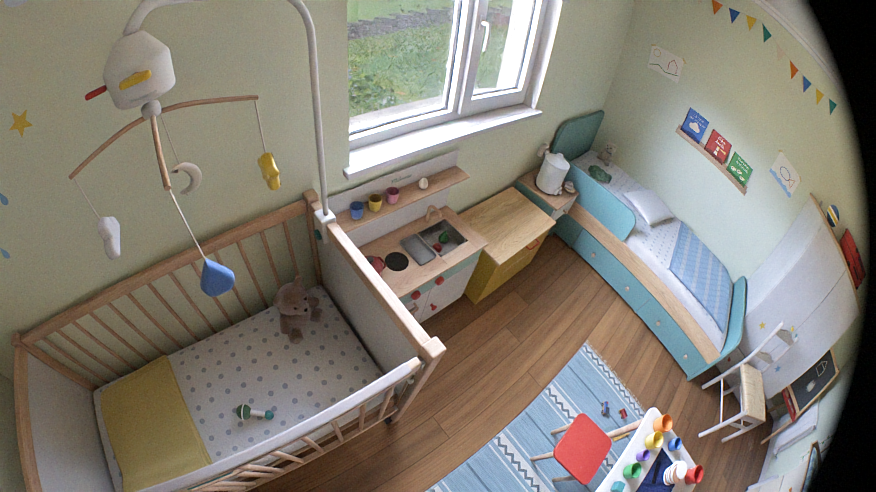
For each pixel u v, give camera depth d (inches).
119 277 32.77
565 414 52.18
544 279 75.61
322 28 27.37
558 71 53.91
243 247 41.98
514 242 62.25
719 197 51.91
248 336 45.49
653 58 55.75
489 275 62.90
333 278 46.26
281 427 36.80
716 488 24.60
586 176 68.36
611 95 76.39
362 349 44.99
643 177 77.80
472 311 70.43
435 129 49.89
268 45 25.95
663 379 52.37
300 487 46.40
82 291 30.21
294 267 48.25
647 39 54.08
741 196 43.54
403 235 57.28
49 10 11.71
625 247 64.17
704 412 42.01
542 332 65.76
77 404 32.40
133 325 36.95
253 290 49.08
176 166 21.73
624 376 55.46
